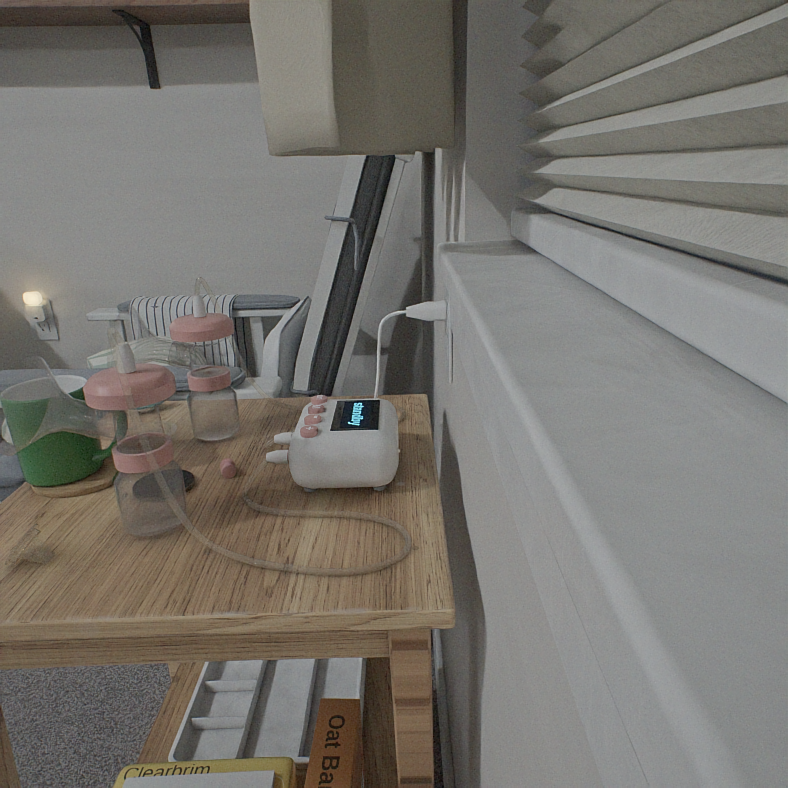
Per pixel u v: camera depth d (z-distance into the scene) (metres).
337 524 0.557
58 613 0.459
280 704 0.866
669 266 0.224
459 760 0.786
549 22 0.416
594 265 0.303
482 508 0.468
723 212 0.216
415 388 1.766
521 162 0.523
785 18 0.158
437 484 0.621
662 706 0.083
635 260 0.252
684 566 0.105
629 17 0.298
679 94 0.249
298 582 0.481
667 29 0.243
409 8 0.466
